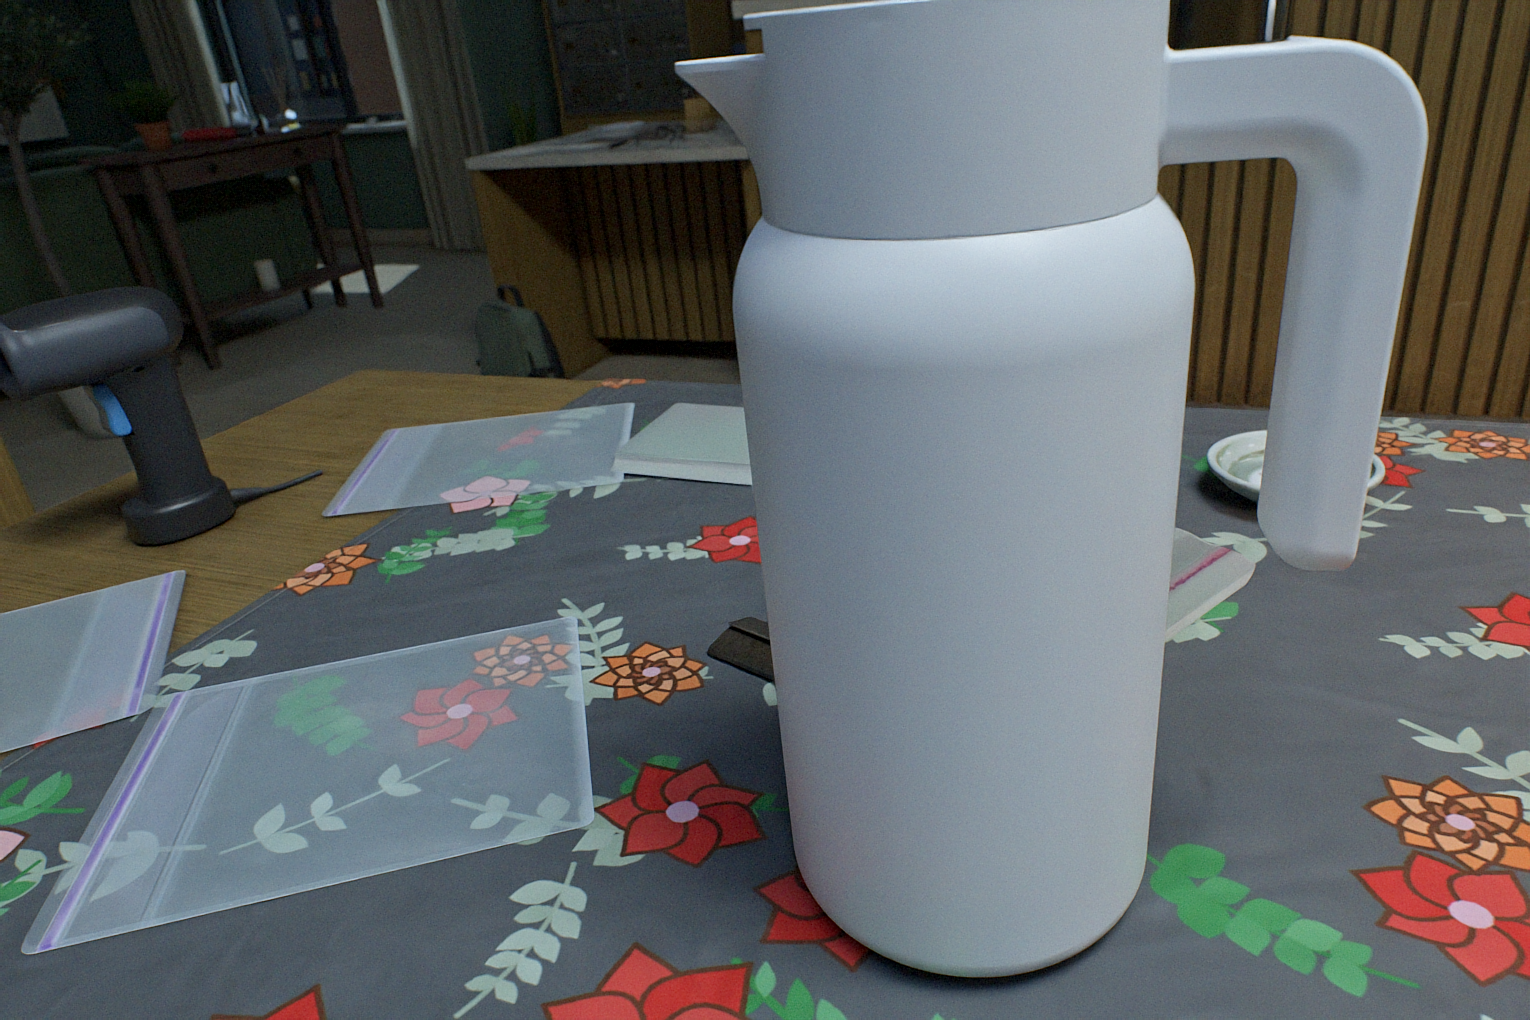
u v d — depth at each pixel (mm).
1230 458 638
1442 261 2204
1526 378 2254
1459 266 2197
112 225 3853
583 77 4843
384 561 638
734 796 417
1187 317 258
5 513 993
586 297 3509
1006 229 229
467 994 340
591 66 4802
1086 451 245
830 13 220
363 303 4816
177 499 690
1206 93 244
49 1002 351
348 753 464
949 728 277
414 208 6040
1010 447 240
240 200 4346
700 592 570
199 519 695
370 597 597
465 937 362
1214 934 337
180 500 688
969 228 229
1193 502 619
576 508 686
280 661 541
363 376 1017
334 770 454
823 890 339
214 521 704
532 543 644
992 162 223
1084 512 253
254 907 383
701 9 4610
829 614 279
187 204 4124
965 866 298
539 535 653
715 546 619
